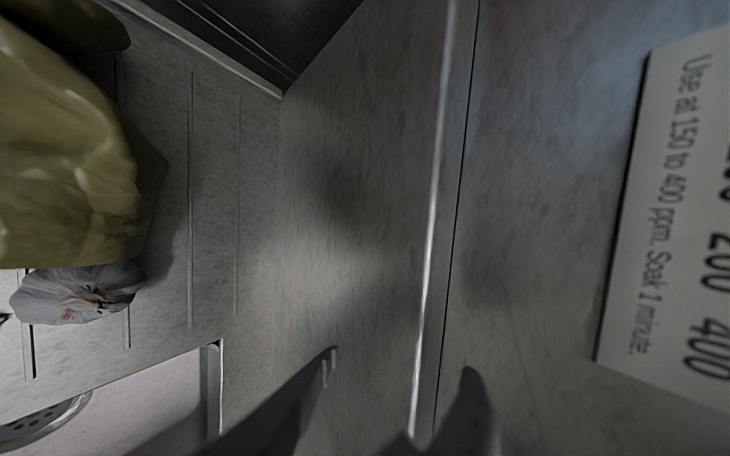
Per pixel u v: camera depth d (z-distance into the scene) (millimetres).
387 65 104
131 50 135
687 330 64
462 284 119
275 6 165
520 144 98
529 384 96
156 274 156
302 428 64
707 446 63
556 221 89
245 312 216
